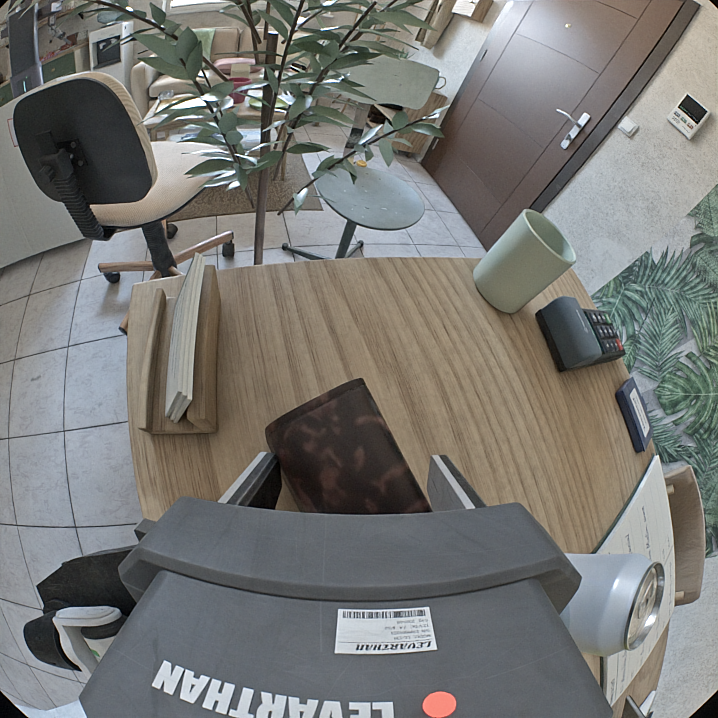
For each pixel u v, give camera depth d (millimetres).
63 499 530
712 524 432
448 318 259
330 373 203
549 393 259
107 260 934
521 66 939
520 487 203
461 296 279
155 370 159
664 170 574
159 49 88
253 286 216
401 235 1481
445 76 1469
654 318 809
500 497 194
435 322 252
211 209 1203
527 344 279
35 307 729
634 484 245
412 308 252
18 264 747
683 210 562
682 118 365
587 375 295
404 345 231
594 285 1070
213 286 165
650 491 236
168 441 150
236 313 202
